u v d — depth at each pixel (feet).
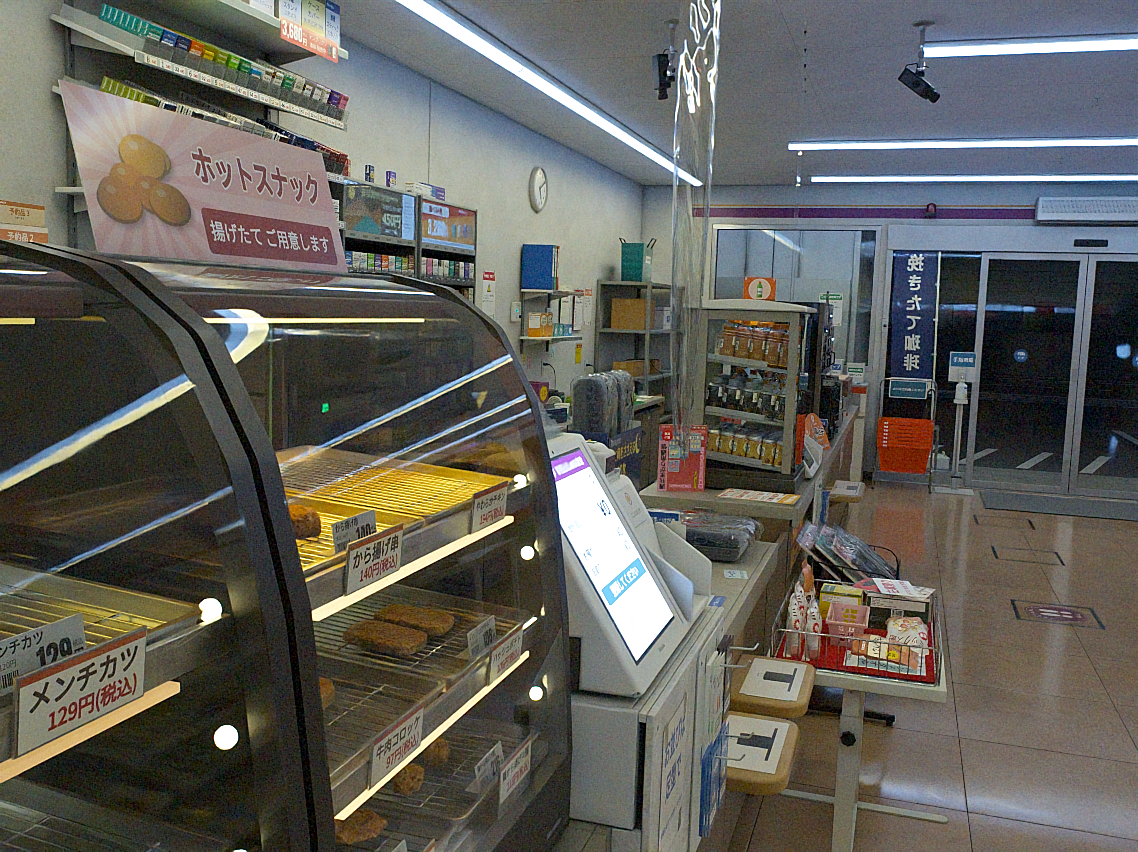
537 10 13.889
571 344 27.029
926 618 9.757
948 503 28.001
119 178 3.070
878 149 24.390
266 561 2.438
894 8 13.254
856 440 30.101
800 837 9.820
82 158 2.943
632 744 4.497
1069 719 12.982
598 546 4.954
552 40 15.426
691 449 13.093
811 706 12.844
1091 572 20.739
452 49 16.180
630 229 31.863
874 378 31.339
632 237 32.151
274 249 3.764
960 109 19.450
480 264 21.005
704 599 5.988
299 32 12.562
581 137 24.121
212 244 3.427
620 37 15.125
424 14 13.745
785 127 21.938
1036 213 29.160
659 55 14.372
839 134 22.559
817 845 9.683
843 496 16.723
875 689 8.557
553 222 25.062
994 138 22.320
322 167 4.205
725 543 9.429
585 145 25.288
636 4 13.462
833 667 8.776
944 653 15.387
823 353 18.719
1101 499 29.484
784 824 10.060
